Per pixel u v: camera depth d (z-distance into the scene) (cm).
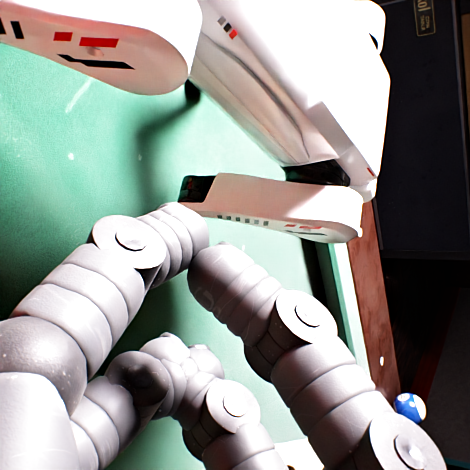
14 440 6.4
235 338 57.0
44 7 17.5
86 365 8.5
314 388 10.4
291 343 11.0
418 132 220.4
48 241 36.5
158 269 10.7
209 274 11.7
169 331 47.6
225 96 26.8
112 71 19.9
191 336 50.4
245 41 23.1
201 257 12.0
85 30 17.7
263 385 62.3
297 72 26.1
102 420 11.4
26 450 6.4
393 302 374.2
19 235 34.6
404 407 89.4
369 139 34.1
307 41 26.7
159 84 20.2
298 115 28.1
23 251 34.8
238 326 11.6
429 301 471.3
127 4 17.8
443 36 199.1
